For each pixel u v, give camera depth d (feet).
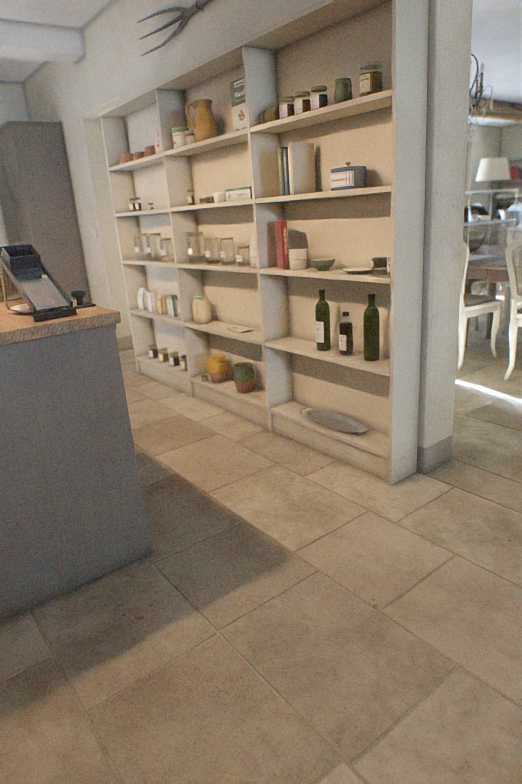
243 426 10.062
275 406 9.657
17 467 5.195
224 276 10.704
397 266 6.598
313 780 3.706
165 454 9.098
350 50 6.943
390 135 6.804
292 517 6.970
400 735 3.980
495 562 5.821
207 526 6.901
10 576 5.393
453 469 7.904
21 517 5.330
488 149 31.590
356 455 8.114
